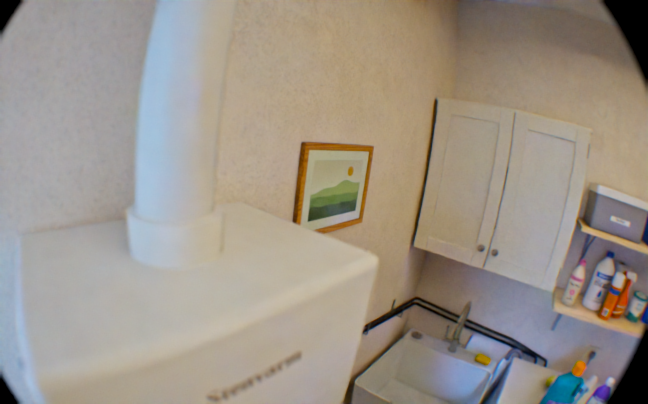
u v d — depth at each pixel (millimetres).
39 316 183
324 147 773
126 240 372
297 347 343
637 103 789
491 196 1153
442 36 1225
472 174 1203
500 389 1116
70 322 194
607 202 844
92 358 169
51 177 346
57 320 190
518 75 1221
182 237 322
